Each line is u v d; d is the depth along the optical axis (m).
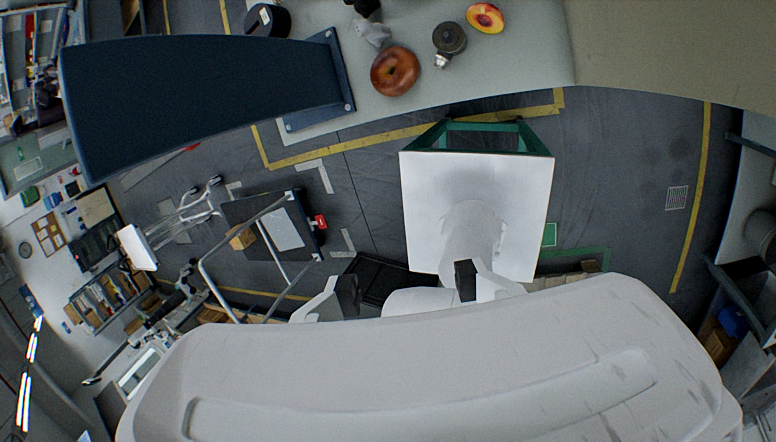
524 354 0.070
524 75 0.469
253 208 1.652
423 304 0.397
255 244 1.825
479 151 0.650
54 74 0.631
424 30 0.469
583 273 1.393
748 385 0.661
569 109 1.150
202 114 0.245
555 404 0.055
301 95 0.425
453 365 0.070
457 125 1.117
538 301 0.090
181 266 2.952
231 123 0.288
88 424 1.094
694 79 0.133
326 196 1.700
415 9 0.452
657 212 1.241
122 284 3.270
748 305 0.782
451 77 0.503
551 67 0.449
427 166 0.668
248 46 0.304
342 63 0.523
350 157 1.532
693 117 0.966
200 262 0.865
